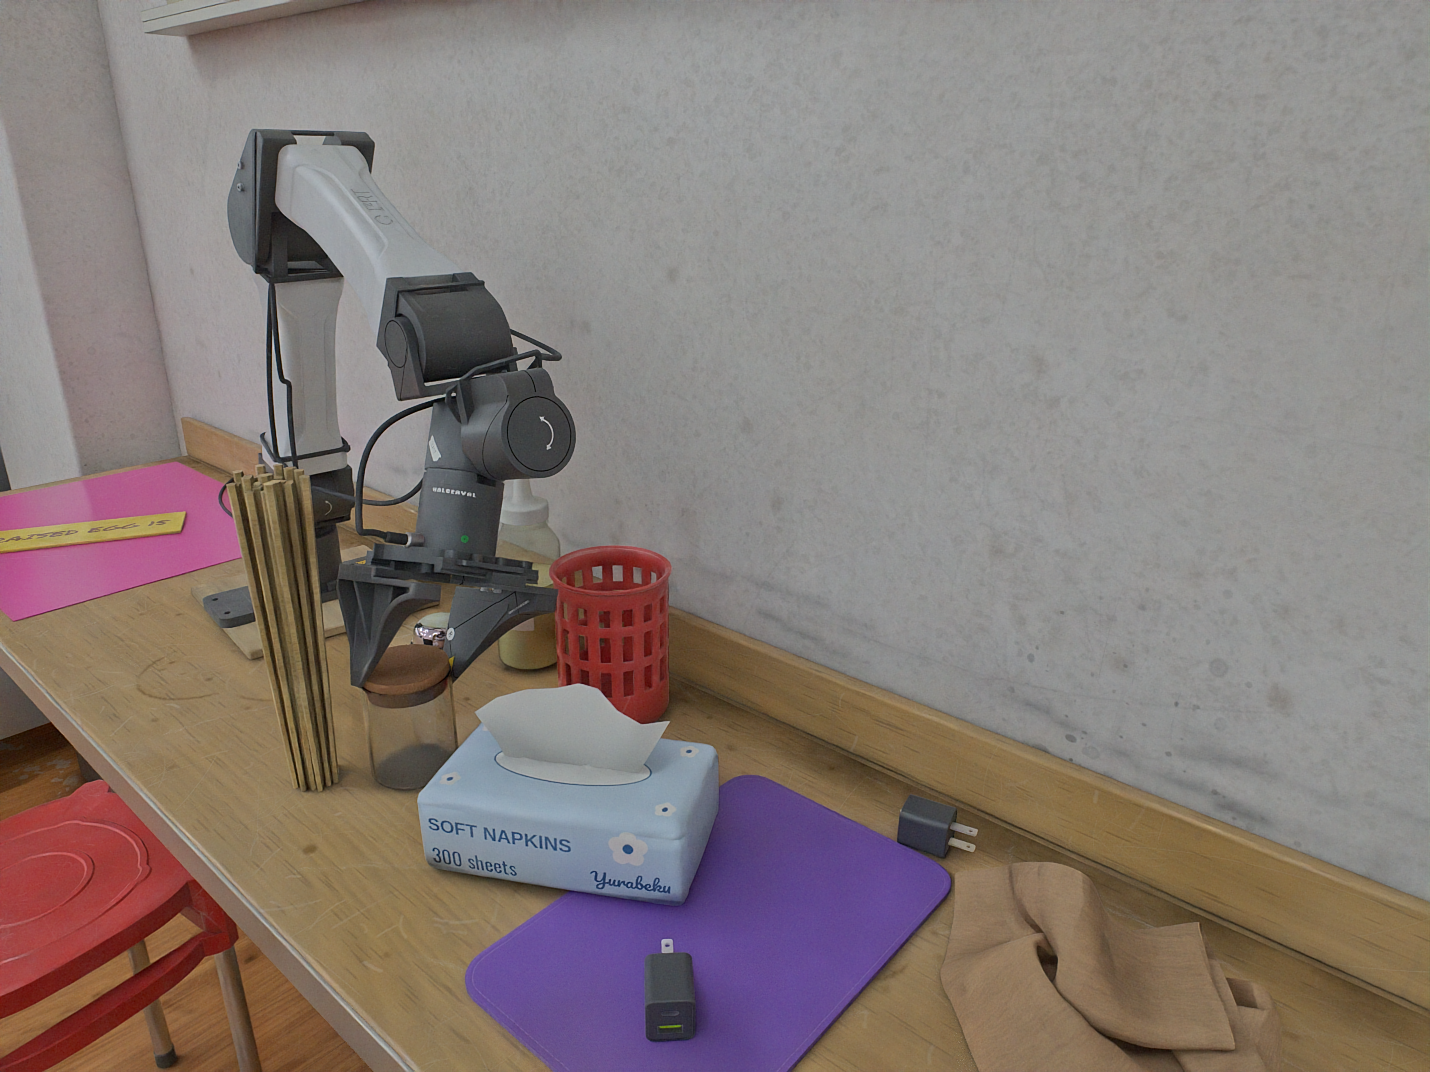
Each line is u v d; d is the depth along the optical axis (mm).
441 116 895
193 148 1244
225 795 686
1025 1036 474
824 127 637
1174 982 488
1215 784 580
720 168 701
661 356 790
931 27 572
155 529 1171
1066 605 614
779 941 558
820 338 683
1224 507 535
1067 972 473
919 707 699
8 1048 1362
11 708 1890
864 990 530
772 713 791
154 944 1553
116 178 1391
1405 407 468
